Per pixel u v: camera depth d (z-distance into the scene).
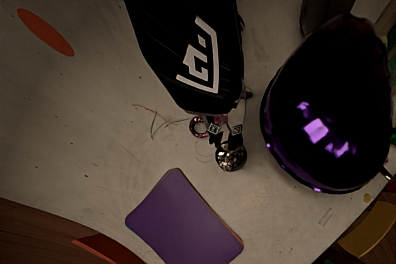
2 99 0.314
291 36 0.364
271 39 0.357
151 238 0.378
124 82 0.322
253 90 0.368
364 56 0.223
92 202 0.346
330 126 0.236
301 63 0.220
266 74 0.366
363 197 0.488
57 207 0.341
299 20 0.333
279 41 0.360
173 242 0.394
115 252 0.394
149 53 0.093
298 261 0.481
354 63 0.219
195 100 0.106
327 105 0.223
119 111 0.327
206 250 0.417
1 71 0.310
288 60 0.236
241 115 0.378
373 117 0.242
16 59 0.309
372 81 0.230
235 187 0.413
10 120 0.317
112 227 0.361
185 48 0.097
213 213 0.405
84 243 0.366
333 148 0.255
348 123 0.235
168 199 0.372
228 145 0.277
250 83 0.363
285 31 0.361
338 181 0.306
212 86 0.101
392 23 0.394
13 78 0.311
